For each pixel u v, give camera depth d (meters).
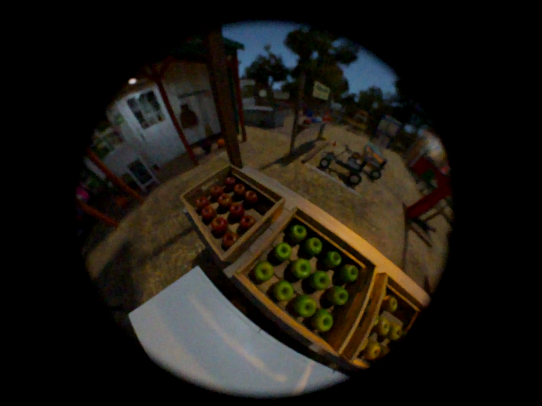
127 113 0.886
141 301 0.615
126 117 0.903
